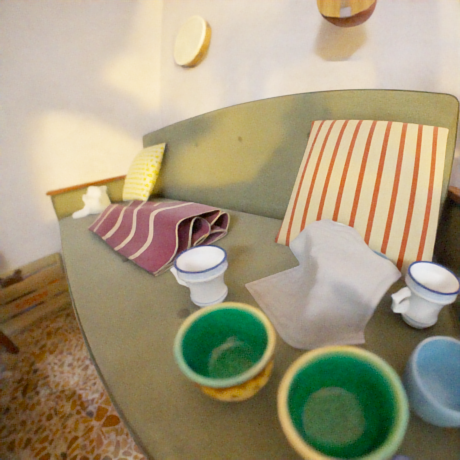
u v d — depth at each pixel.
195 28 0.748
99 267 0.359
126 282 0.324
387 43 0.498
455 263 0.352
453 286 0.224
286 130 0.600
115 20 0.680
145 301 0.284
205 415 0.139
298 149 0.606
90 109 0.790
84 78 0.689
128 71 0.905
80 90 0.697
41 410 0.263
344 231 0.339
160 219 0.413
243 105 0.643
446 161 0.408
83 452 0.225
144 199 0.905
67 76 0.606
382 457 0.069
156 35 0.950
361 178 0.377
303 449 0.078
